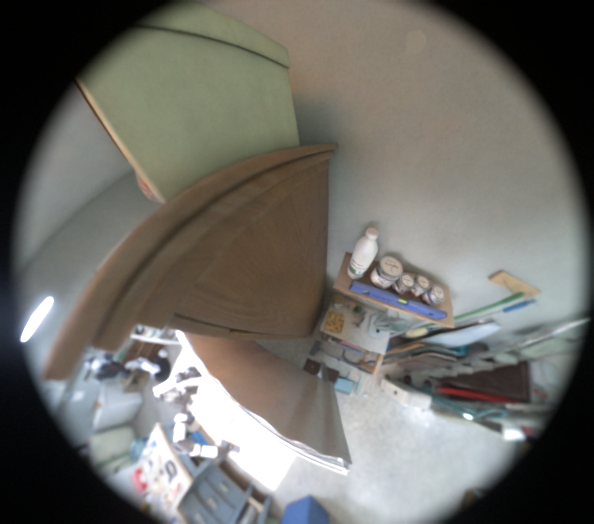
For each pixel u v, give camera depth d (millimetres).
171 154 57
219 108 63
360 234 455
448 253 275
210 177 55
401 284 356
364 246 333
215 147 88
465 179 119
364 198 331
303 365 1342
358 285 409
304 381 537
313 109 176
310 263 426
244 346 636
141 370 1038
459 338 442
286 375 532
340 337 849
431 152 134
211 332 122
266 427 166
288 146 177
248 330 196
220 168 108
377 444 506
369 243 320
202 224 71
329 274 849
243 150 118
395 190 258
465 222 178
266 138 134
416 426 497
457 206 171
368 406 861
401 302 358
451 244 248
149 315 52
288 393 352
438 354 532
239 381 296
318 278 651
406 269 453
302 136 249
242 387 275
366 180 282
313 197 278
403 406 728
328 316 969
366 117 151
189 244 66
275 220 181
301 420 217
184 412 317
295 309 434
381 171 240
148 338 484
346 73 85
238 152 115
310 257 404
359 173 276
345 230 479
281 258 235
